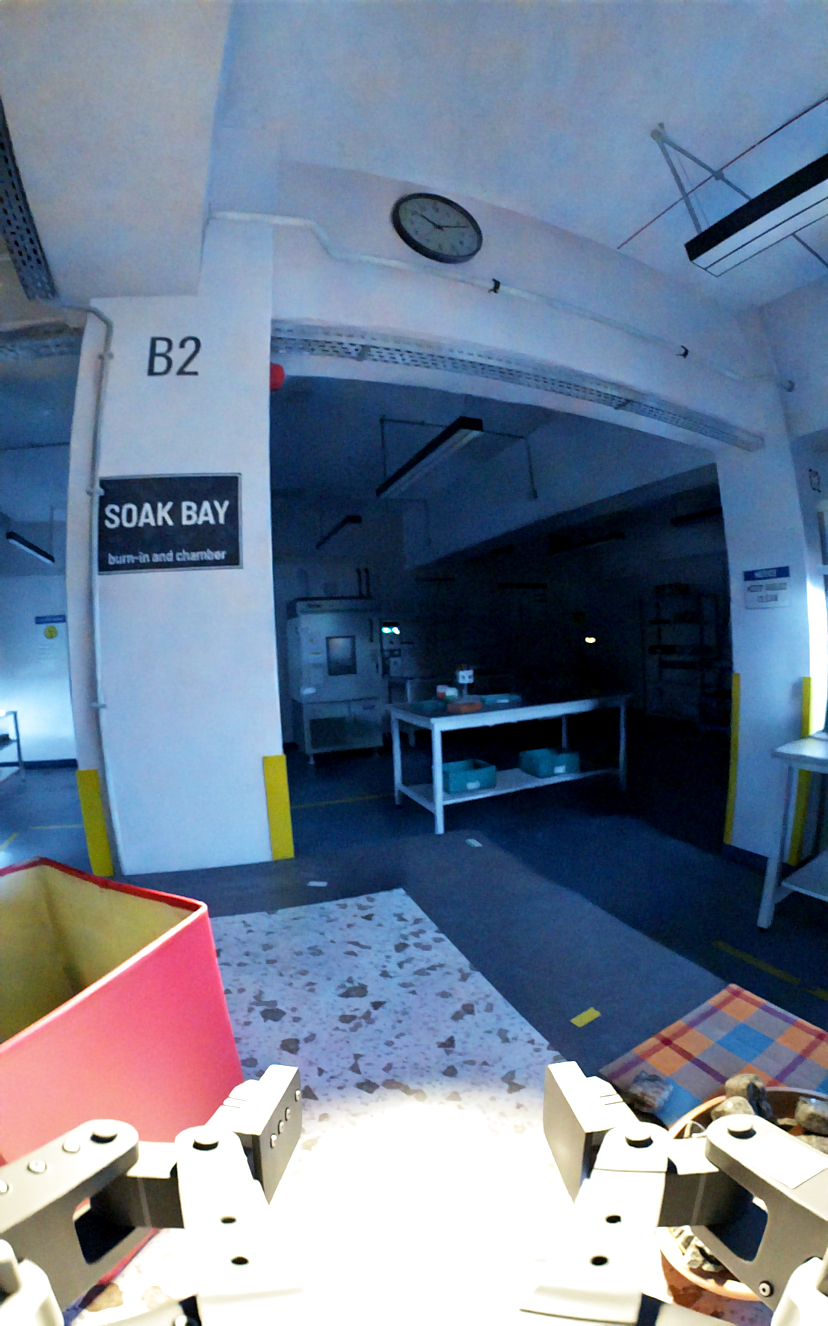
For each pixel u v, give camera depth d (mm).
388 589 7204
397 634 6073
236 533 1203
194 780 1185
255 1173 70
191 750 1182
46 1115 214
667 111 953
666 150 1055
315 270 1373
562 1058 498
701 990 567
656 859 2723
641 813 3516
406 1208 309
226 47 456
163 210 801
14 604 5601
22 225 706
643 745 5663
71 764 5874
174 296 1123
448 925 865
